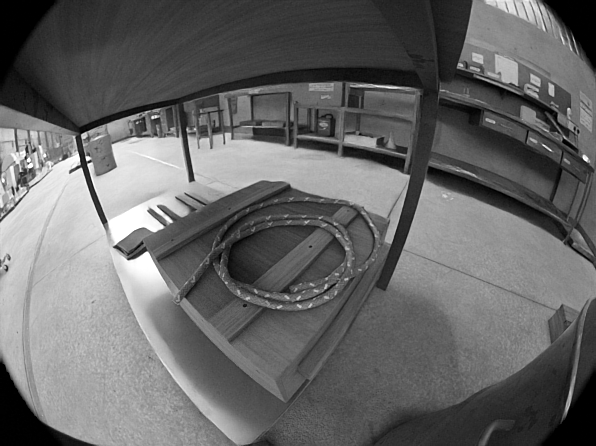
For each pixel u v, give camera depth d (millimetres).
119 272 547
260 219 419
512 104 1099
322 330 253
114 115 676
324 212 467
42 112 77
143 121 6347
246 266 320
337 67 440
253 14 131
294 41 235
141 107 792
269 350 204
